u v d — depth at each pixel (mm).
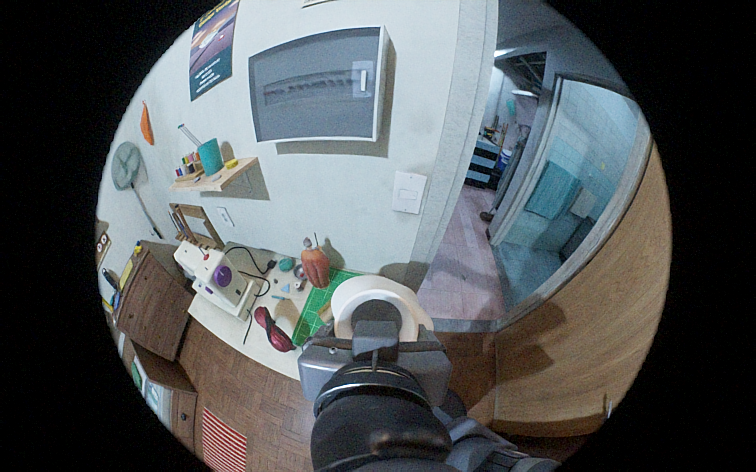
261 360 444
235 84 244
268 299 618
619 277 255
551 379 452
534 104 1959
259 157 429
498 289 1558
